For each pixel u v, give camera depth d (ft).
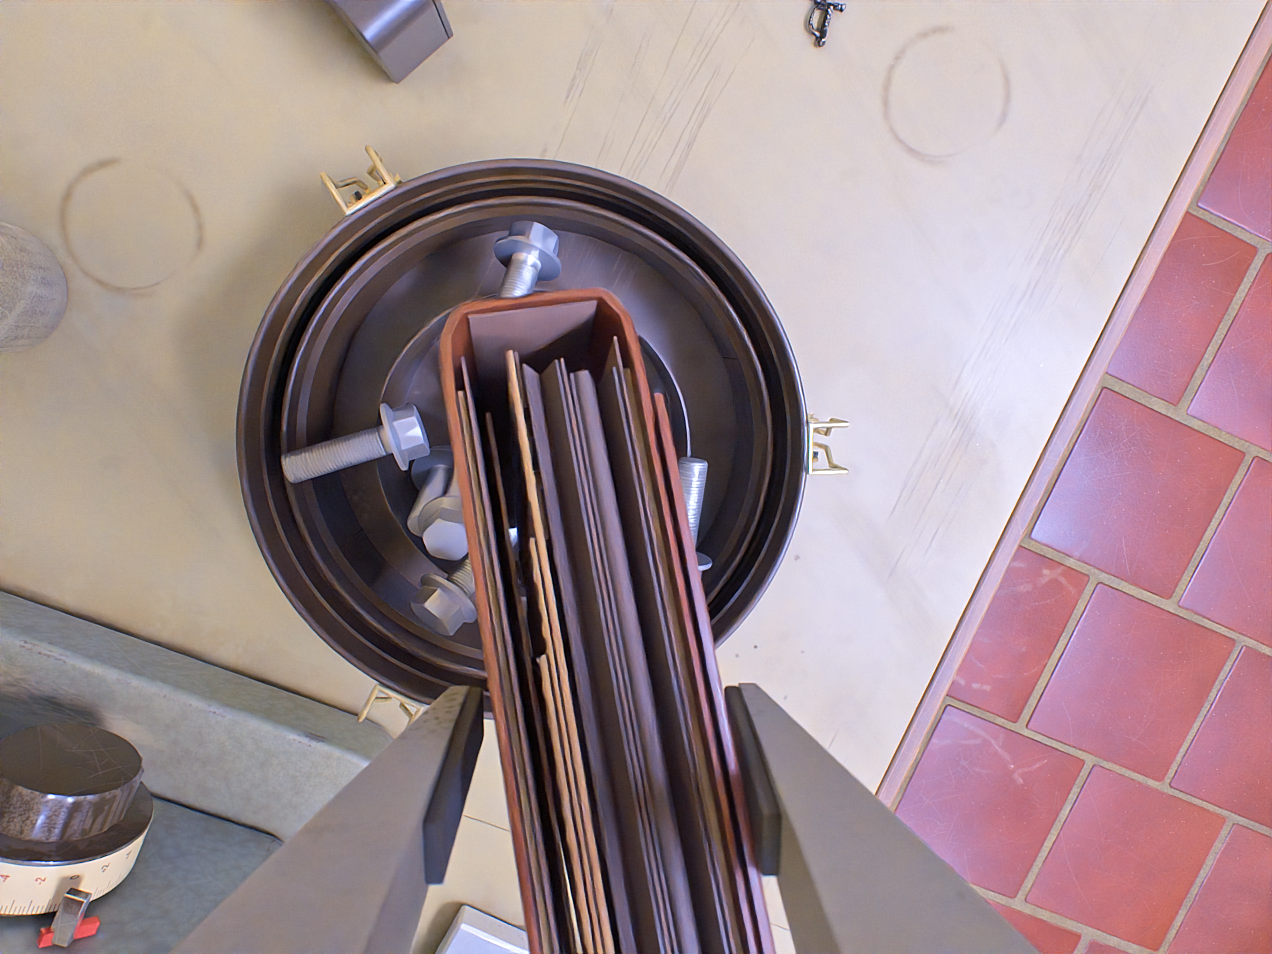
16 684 1.132
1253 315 4.129
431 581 1.056
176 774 1.169
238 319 1.221
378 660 1.095
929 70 1.258
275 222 1.207
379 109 1.198
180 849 1.083
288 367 1.122
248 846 1.137
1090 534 4.218
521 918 1.396
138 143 1.177
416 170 1.214
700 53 1.225
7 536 1.236
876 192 1.277
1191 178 1.317
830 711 1.392
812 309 1.294
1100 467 4.172
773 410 1.206
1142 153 1.305
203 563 1.266
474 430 0.342
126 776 0.976
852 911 0.246
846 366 1.311
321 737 1.191
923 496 1.353
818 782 0.317
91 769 0.964
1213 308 4.105
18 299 1.086
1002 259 1.309
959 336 1.321
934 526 1.362
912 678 1.397
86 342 1.207
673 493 0.345
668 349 1.279
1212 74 1.297
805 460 1.070
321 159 1.200
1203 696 4.403
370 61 1.188
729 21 1.223
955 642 1.395
